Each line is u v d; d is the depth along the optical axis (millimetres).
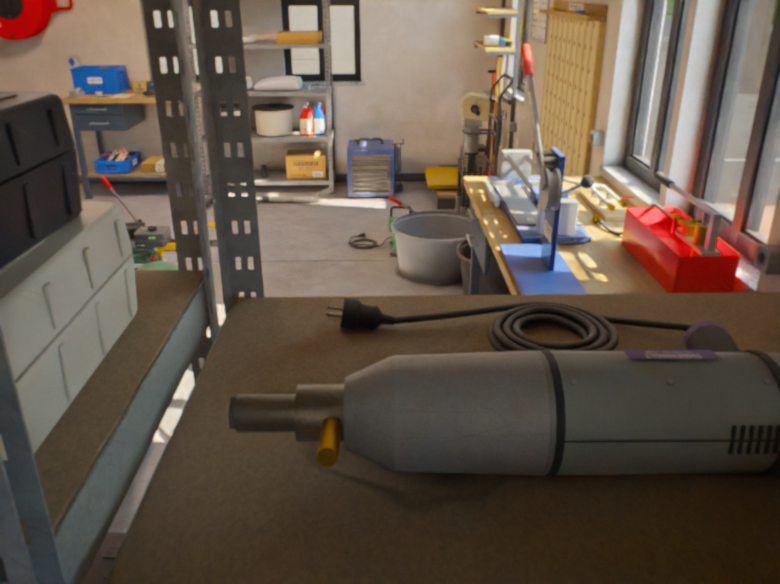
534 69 4982
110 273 696
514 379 546
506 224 2807
